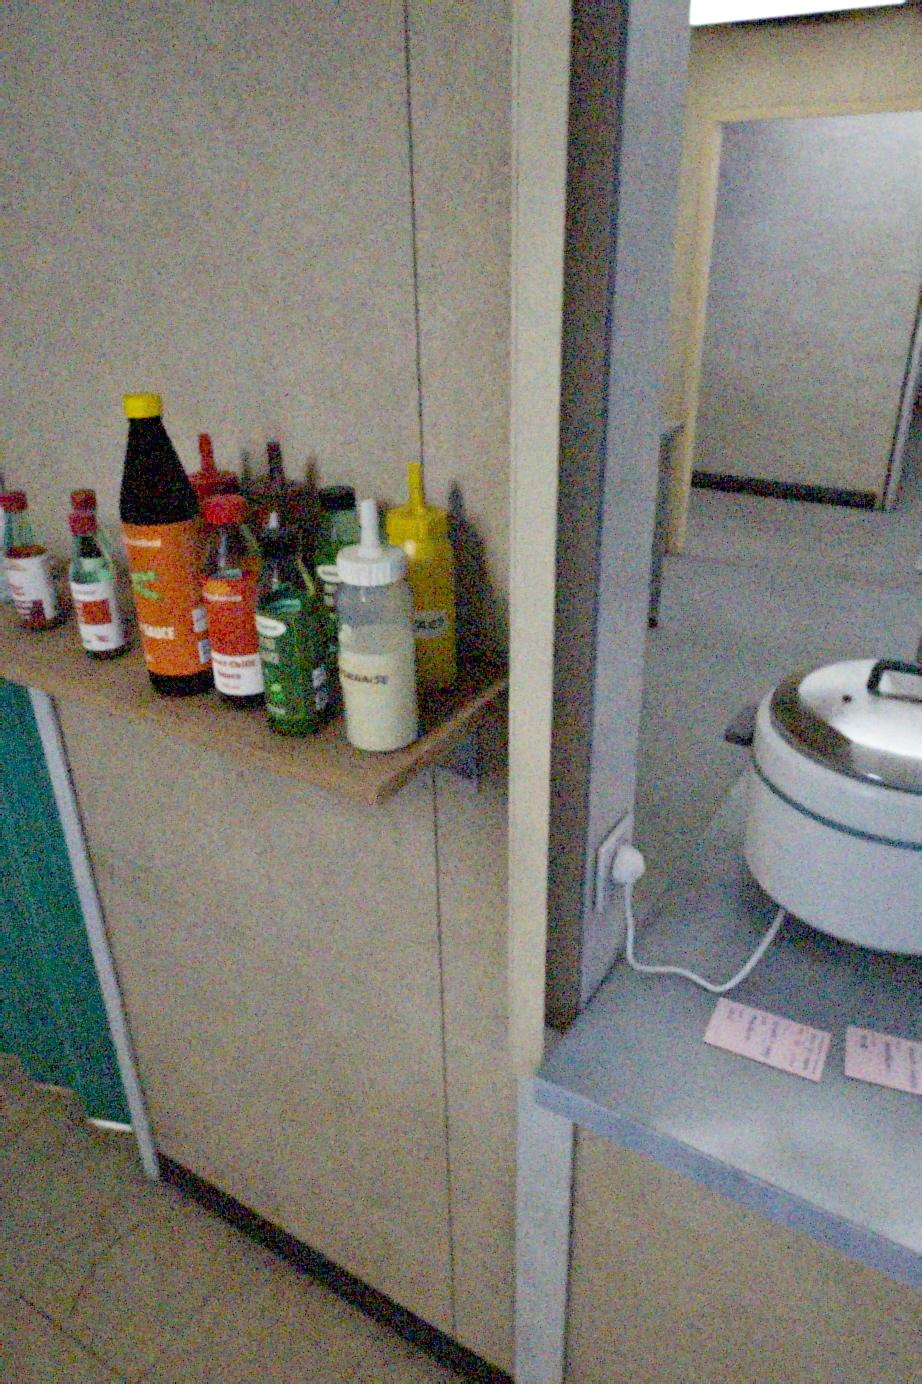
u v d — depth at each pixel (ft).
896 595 15.470
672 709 12.322
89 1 3.225
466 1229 4.932
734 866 4.615
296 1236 5.949
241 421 3.596
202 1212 6.428
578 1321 4.728
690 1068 3.579
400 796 3.940
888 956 4.069
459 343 3.002
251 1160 5.872
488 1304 5.098
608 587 3.083
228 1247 6.215
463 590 3.366
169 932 5.329
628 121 2.491
